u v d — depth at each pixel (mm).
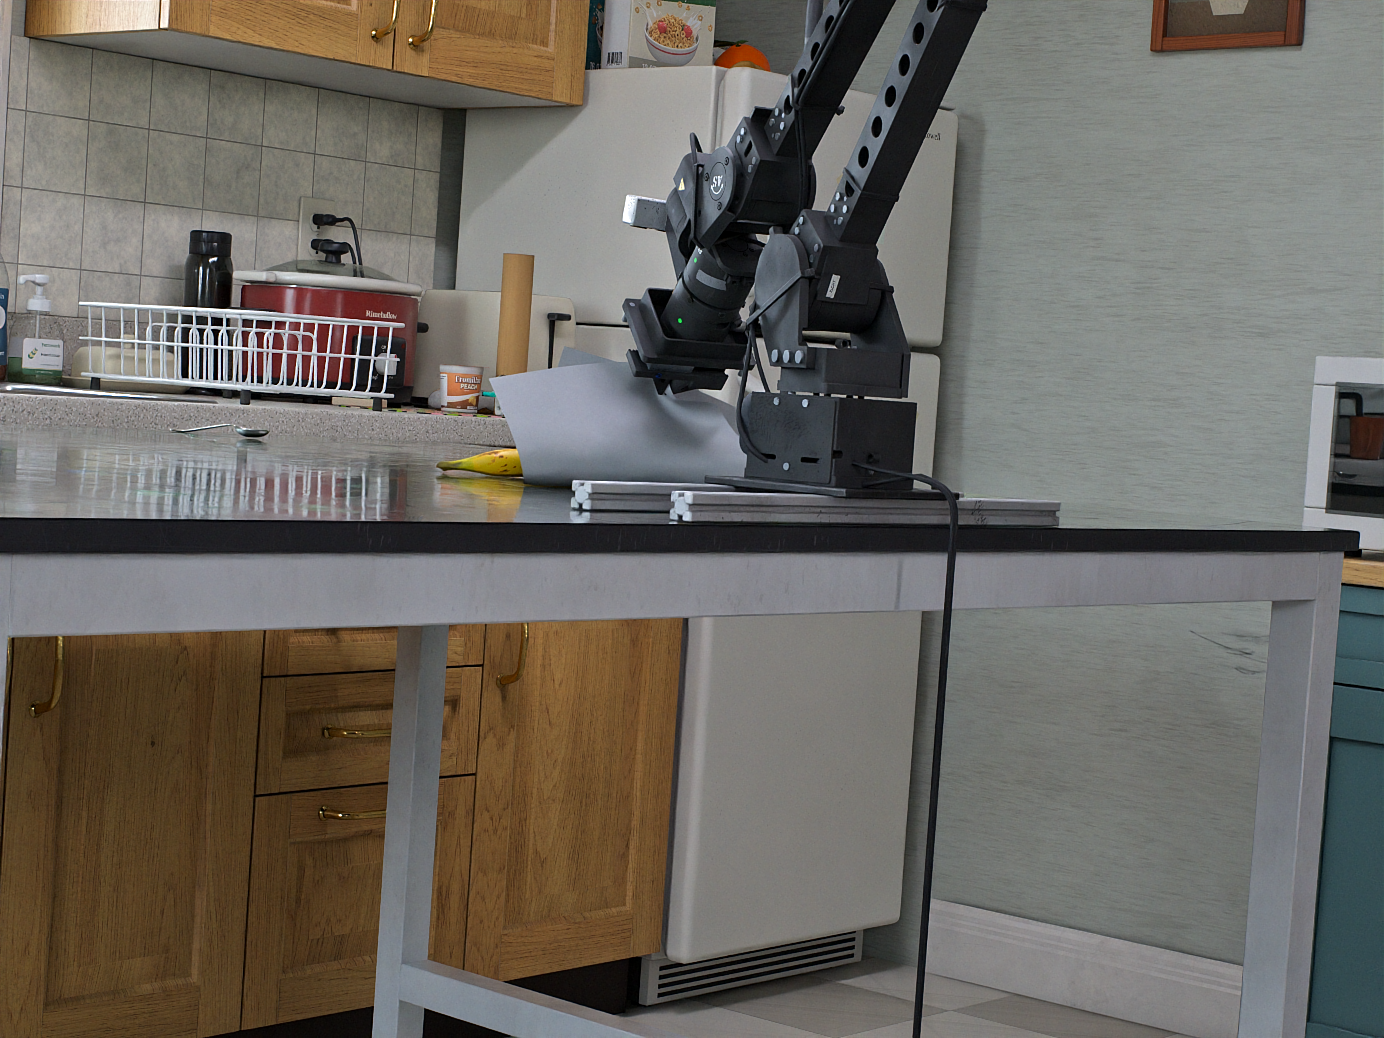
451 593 1621
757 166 2047
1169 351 4181
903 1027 4060
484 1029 3790
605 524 1704
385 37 3774
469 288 4282
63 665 3038
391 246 4242
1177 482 4170
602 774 3849
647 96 4034
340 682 3434
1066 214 4307
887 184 1931
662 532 1744
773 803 4109
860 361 1945
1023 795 4355
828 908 4244
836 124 4084
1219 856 4118
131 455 2254
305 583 1535
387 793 3516
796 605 1869
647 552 1749
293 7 3639
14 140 3678
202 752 3276
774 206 2082
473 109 4279
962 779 4434
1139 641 4214
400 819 3284
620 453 2188
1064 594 2118
